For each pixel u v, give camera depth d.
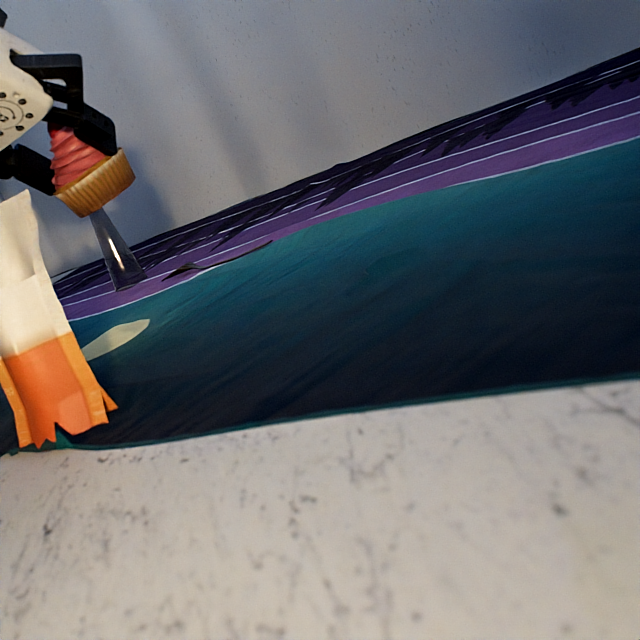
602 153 0.566
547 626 0.186
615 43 0.973
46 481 0.456
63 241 1.744
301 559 0.260
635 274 0.346
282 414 0.383
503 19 1.030
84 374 0.507
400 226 0.646
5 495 0.467
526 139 0.743
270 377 0.442
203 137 1.418
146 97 1.445
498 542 0.222
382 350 0.401
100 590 0.303
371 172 1.011
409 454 0.291
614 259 0.373
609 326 0.311
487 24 1.047
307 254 0.713
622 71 0.850
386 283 0.511
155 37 1.399
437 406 0.317
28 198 0.514
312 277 0.621
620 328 0.305
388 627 0.210
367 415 0.339
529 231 0.474
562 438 0.255
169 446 0.416
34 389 0.507
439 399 0.320
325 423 0.352
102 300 1.053
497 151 0.754
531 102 0.941
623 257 0.370
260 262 0.780
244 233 1.024
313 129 1.268
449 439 0.288
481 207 0.581
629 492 0.216
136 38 1.413
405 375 0.358
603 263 0.374
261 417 0.392
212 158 1.423
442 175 0.769
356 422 0.338
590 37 0.985
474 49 1.071
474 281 0.435
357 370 0.391
